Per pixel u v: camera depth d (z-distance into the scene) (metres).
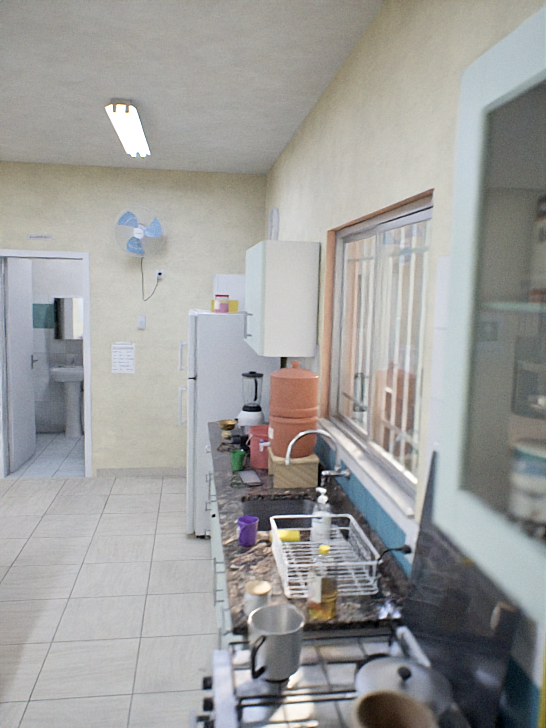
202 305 5.757
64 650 3.067
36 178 5.411
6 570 3.896
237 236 5.719
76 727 2.538
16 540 4.351
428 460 1.750
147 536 4.481
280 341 3.289
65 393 7.282
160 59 2.845
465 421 0.836
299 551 2.206
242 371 4.313
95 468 5.817
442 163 1.691
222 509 2.600
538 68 0.659
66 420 7.318
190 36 2.573
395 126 2.086
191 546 4.329
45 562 4.022
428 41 1.800
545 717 1.122
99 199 5.507
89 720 2.581
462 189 0.841
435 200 1.737
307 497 2.826
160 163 5.284
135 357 5.734
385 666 1.369
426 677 1.334
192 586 3.755
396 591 1.931
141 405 5.800
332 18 2.365
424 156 1.823
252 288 3.704
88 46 2.712
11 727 2.528
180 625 3.320
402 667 1.321
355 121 2.598
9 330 5.691
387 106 2.173
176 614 3.430
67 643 3.127
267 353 3.287
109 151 4.859
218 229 5.686
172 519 4.819
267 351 3.286
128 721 2.583
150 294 5.678
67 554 4.149
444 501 0.891
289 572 2.040
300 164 3.908
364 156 2.458
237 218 5.697
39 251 5.482
